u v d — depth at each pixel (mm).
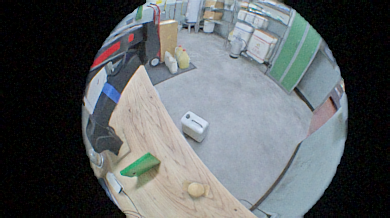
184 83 1439
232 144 1112
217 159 1011
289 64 1399
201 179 258
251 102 1450
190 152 291
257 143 1157
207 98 1362
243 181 923
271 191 799
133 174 173
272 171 1001
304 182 484
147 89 377
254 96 1522
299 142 1248
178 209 198
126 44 134
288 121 1406
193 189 179
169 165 262
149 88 381
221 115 1269
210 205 220
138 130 291
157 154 270
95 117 127
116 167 208
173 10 1956
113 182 155
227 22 1996
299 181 557
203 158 996
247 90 1560
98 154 181
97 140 122
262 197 811
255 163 1035
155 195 206
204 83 1490
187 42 2190
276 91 1705
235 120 1264
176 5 1819
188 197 224
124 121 293
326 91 1195
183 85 1417
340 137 347
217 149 1063
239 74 1735
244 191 868
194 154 291
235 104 1384
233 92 1487
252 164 1026
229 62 1891
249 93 1534
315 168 483
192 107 1263
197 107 1273
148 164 209
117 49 119
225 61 1888
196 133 913
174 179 244
